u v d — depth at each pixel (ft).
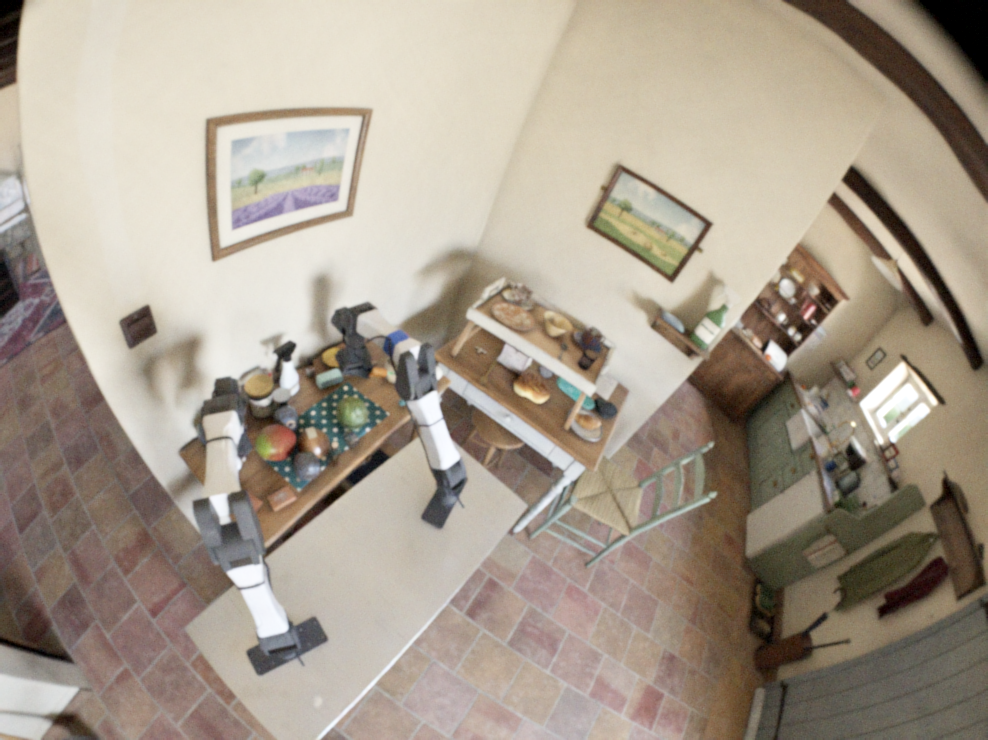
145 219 1.393
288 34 1.082
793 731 4.102
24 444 3.859
